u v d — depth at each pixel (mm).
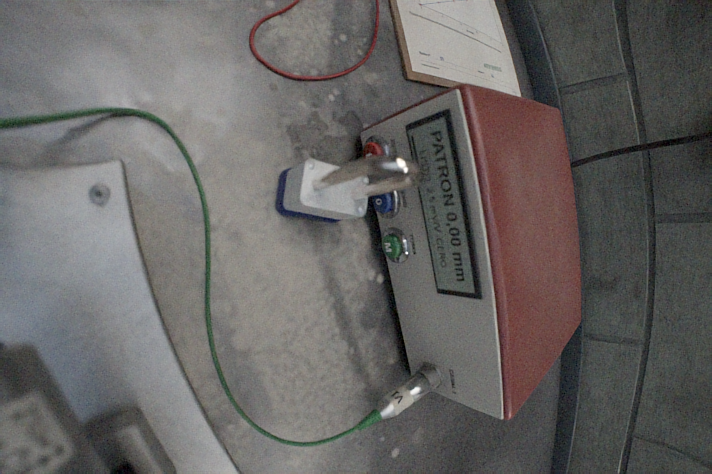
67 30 99
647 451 391
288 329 178
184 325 138
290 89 173
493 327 158
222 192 151
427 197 165
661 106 284
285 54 169
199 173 143
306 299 185
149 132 122
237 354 157
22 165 92
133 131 117
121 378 105
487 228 148
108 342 102
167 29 120
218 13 137
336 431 199
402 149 172
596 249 412
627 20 280
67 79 98
